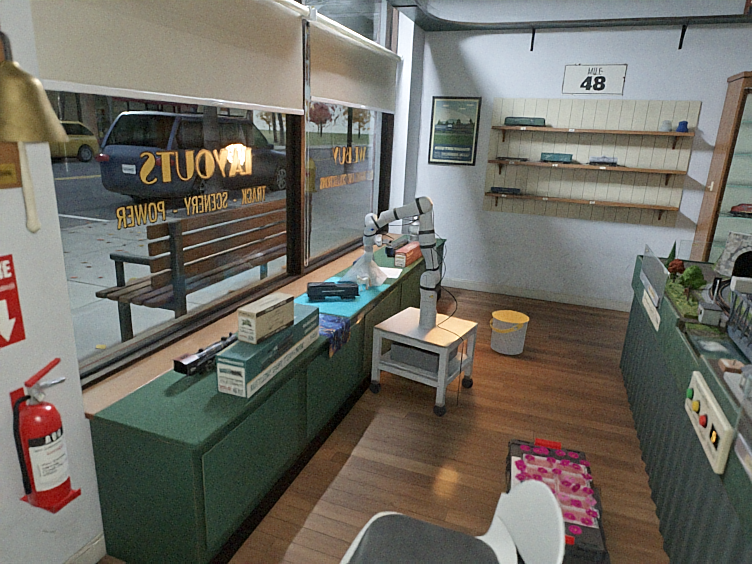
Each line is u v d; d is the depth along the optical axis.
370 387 3.023
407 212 2.792
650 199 4.387
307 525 1.989
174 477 1.582
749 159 4.068
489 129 4.722
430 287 2.847
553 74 4.422
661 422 2.228
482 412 2.861
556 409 2.926
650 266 3.014
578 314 4.555
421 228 2.838
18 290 1.396
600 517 1.915
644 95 4.223
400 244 4.029
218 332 2.351
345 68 3.438
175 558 1.681
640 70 4.190
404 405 2.900
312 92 3.047
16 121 1.100
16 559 1.501
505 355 3.627
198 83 2.110
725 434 1.372
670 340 2.153
